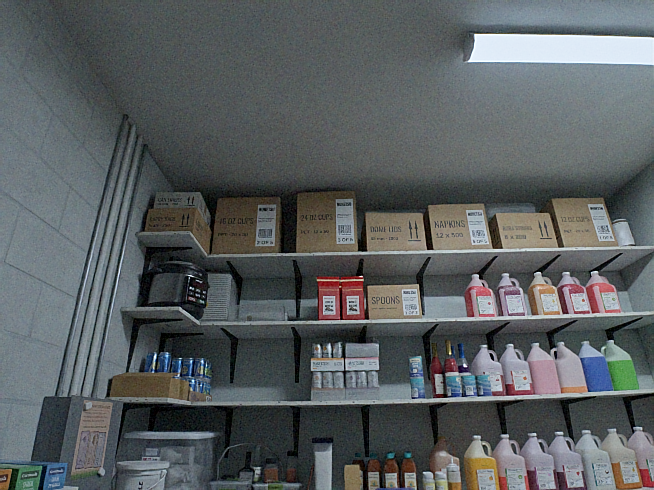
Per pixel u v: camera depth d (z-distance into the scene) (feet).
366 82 6.087
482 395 6.799
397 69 5.862
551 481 6.375
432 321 7.321
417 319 7.341
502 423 7.704
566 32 5.256
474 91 6.261
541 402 7.882
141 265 7.205
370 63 5.759
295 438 7.659
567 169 8.234
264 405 6.819
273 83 6.079
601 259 8.335
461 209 8.394
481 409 7.859
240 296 8.902
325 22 5.143
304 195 8.556
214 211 9.702
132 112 6.569
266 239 8.136
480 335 8.465
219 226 8.256
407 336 8.487
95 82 5.785
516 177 8.503
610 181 8.657
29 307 4.419
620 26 5.144
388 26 5.205
